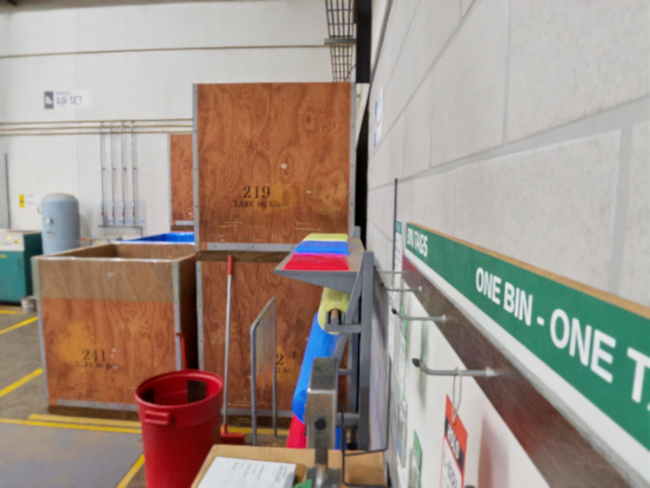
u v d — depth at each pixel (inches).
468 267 20.74
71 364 135.11
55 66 282.76
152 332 132.11
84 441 122.92
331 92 121.97
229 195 126.97
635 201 9.59
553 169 13.58
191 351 141.93
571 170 12.46
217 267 129.56
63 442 121.83
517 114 16.54
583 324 10.51
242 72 277.31
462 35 24.52
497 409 15.25
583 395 10.38
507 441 15.17
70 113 285.90
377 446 76.76
